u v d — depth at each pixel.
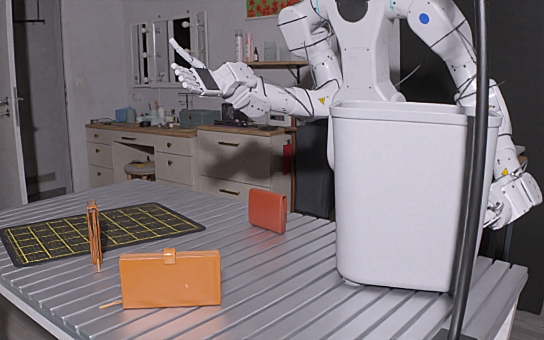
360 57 1.340
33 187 5.074
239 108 1.415
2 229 1.234
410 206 0.755
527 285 2.164
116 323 0.759
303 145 2.668
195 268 0.784
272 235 1.119
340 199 0.817
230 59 3.445
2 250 1.091
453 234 0.737
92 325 0.755
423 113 0.700
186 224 1.215
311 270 0.921
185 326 0.743
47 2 4.740
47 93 4.969
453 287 0.765
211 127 3.137
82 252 1.056
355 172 0.778
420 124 0.712
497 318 0.685
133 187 1.620
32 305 0.868
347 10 1.305
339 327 0.724
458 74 1.173
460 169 0.705
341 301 0.799
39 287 0.895
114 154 3.980
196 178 3.353
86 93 4.149
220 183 3.194
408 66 2.436
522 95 2.003
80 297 0.851
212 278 0.789
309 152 2.650
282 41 3.085
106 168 4.075
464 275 0.585
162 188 1.590
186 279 0.789
